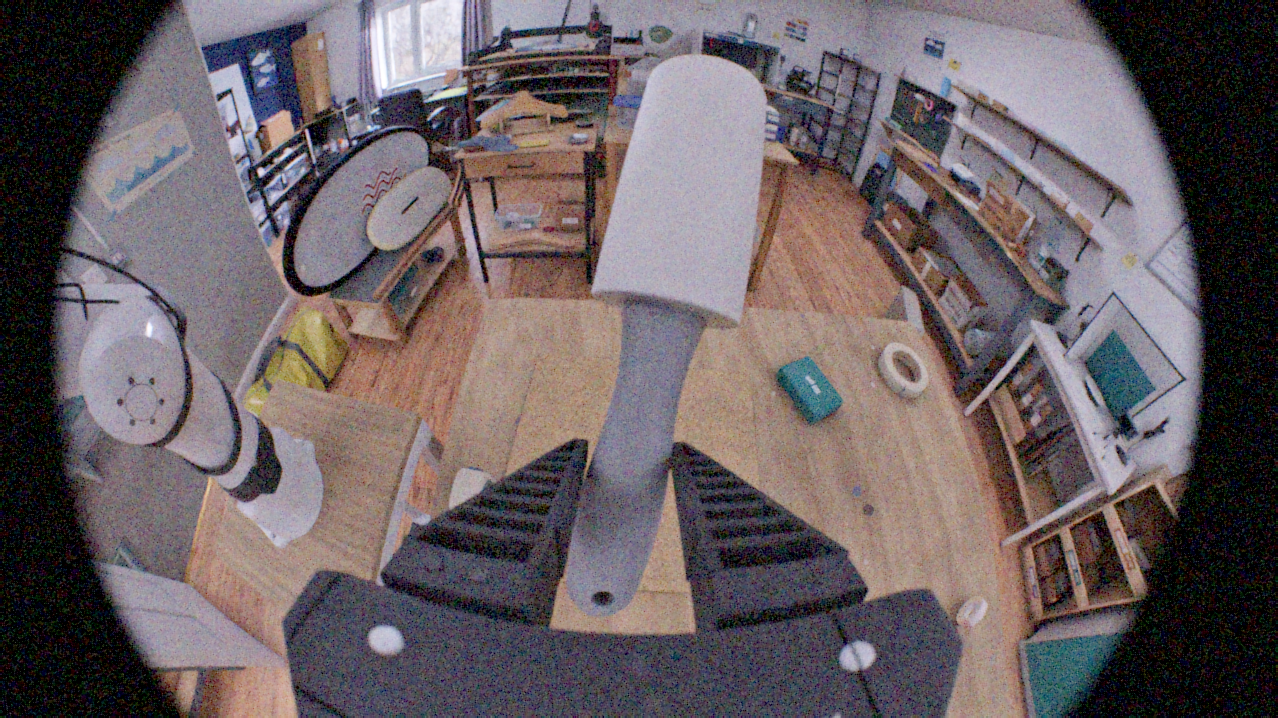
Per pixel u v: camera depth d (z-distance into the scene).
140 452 0.799
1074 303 0.908
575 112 2.383
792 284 2.116
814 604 0.052
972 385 1.679
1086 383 0.711
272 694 0.433
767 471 0.472
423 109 2.266
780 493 0.451
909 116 2.241
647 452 0.122
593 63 2.705
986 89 1.193
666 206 0.109
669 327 0.119
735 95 0.111
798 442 0.501
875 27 2.173
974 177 1.575
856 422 0.523
